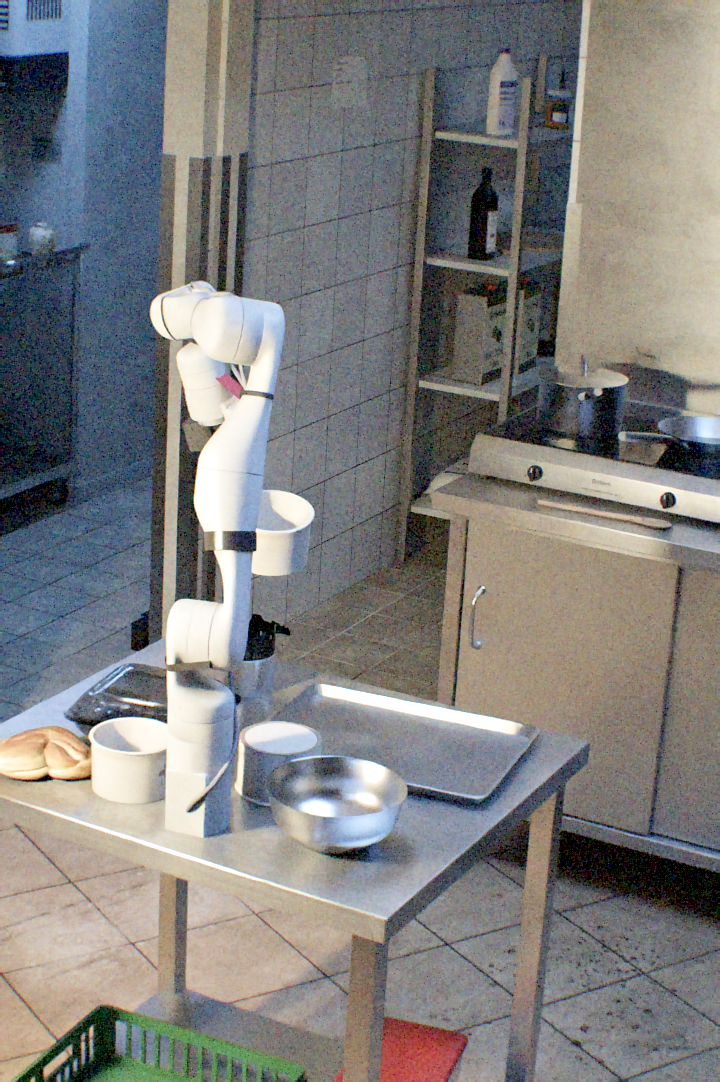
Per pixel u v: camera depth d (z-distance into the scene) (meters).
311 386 6.011
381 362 6.386
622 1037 4.030
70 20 6.750
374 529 6.574
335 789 2.942
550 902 3.316
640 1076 3.895
